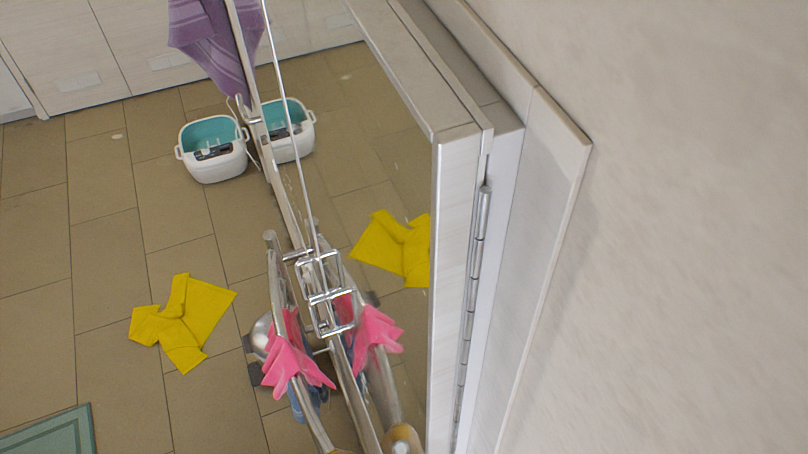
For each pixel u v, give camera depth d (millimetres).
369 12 221
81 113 3167
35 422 2077
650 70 130
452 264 226
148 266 2505
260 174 2845
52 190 2803
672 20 119
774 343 120
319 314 2131
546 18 162
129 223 2661
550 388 243
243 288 2423
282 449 2000
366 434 1635
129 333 2295
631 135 143
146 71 3162
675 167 132
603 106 150
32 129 3091
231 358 2221
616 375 186
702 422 151
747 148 111
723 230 124
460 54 213
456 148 178
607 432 205
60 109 3131
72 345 2269
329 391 2125
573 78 159
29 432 2045
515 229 218
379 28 214
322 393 1802
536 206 196
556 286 208
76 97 3117
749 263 120
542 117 174
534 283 217
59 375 2190
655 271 150
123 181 2832
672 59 123
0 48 2796
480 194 196
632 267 160
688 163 127
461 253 223
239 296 2399
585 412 217
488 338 291
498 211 215
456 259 225
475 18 199
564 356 220
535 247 206
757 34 102
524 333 242
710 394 145
